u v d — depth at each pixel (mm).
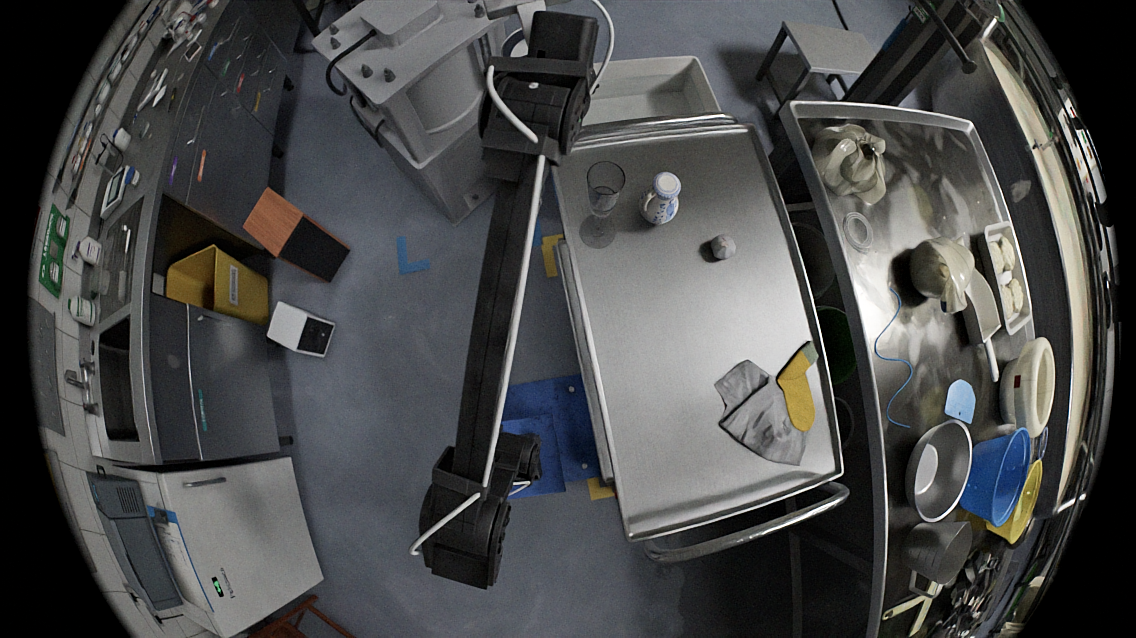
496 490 650
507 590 1536
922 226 913
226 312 1376
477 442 405
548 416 994
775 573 1543
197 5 968
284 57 1709
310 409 1642
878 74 890
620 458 839
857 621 1476
